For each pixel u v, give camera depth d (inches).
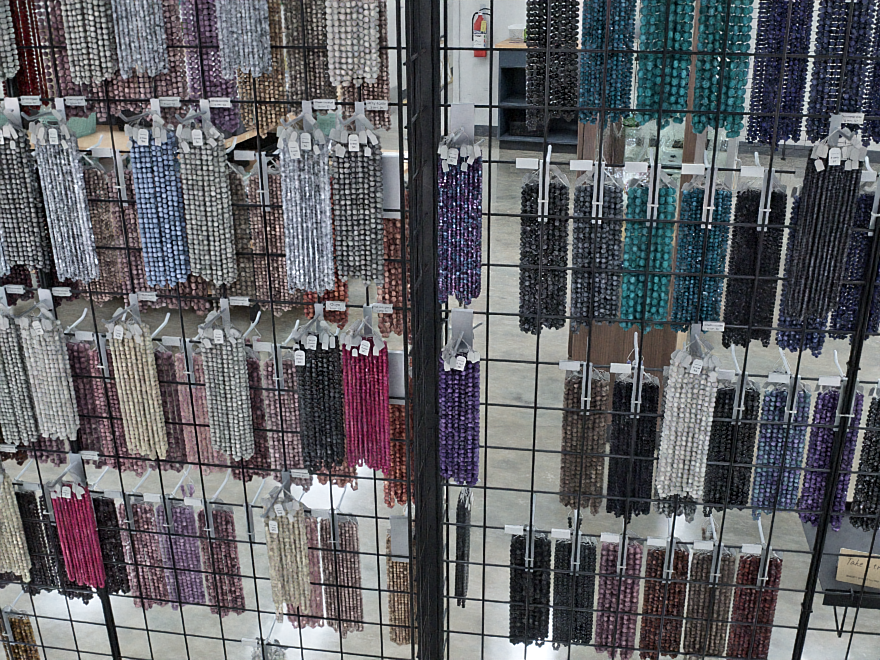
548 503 123.42
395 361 58.04
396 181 53.49
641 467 58.52
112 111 54.73
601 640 65.14
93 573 66.11
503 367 160.81
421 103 48.34
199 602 69.44
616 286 54.55
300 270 52.20
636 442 58.02
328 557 65.54
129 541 68.44
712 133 305.88
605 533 60.46
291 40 51.83
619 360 131.88
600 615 64.00
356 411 57.96
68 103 54.36
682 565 61.68
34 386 60.64
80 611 104.19
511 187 267.58
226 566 67.28
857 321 52.51
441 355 55.54
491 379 156.68
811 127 49.23
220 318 181.36
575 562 61.30
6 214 56.15
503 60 297.80
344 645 99.35
